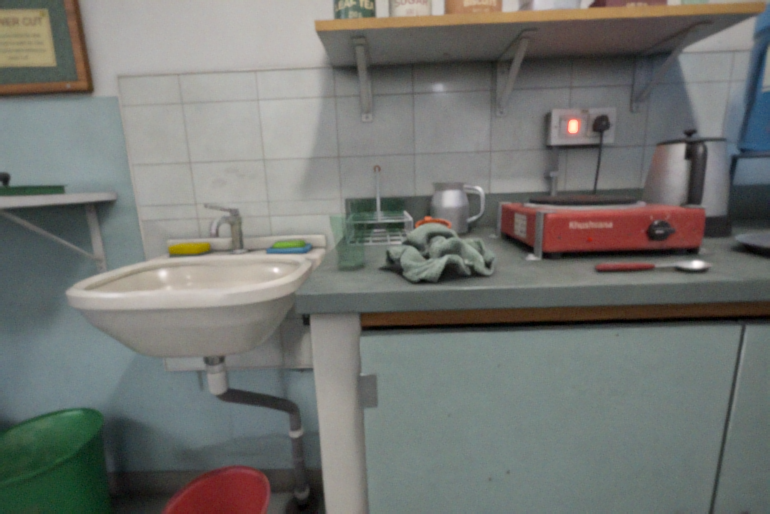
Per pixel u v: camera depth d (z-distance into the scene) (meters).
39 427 1.023
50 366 1.100
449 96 0.922
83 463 0.914
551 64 0.903
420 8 0.742
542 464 0.510
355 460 0.536
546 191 0.966
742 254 0.569
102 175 0.981
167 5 0.895
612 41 0.799
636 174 0.953
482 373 0.483
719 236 0.715
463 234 0.872
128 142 0.957
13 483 0.801
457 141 0.944
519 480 0.516
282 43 0.909
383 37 0.733
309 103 0.931
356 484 0.544
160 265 0.881
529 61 0.903
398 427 0.502
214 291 0.617
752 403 0.486
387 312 0.488
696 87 0.908
